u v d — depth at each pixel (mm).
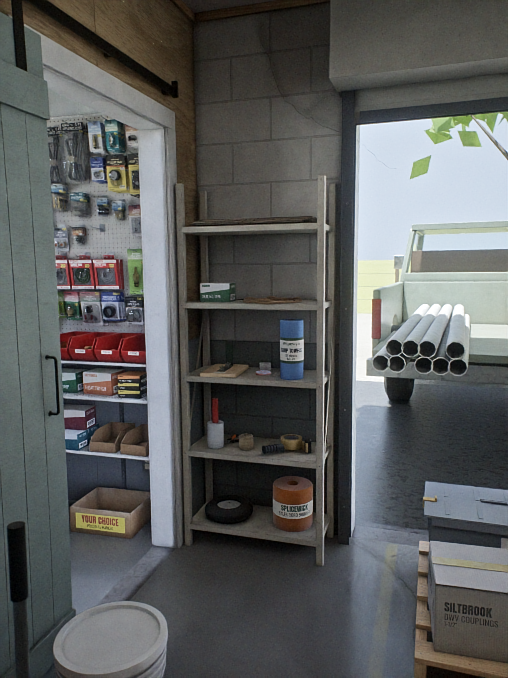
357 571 2645
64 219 3197
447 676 1993
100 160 3011
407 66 2334
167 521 2864
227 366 2895
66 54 1897
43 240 1740
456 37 2269
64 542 1889
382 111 2574
